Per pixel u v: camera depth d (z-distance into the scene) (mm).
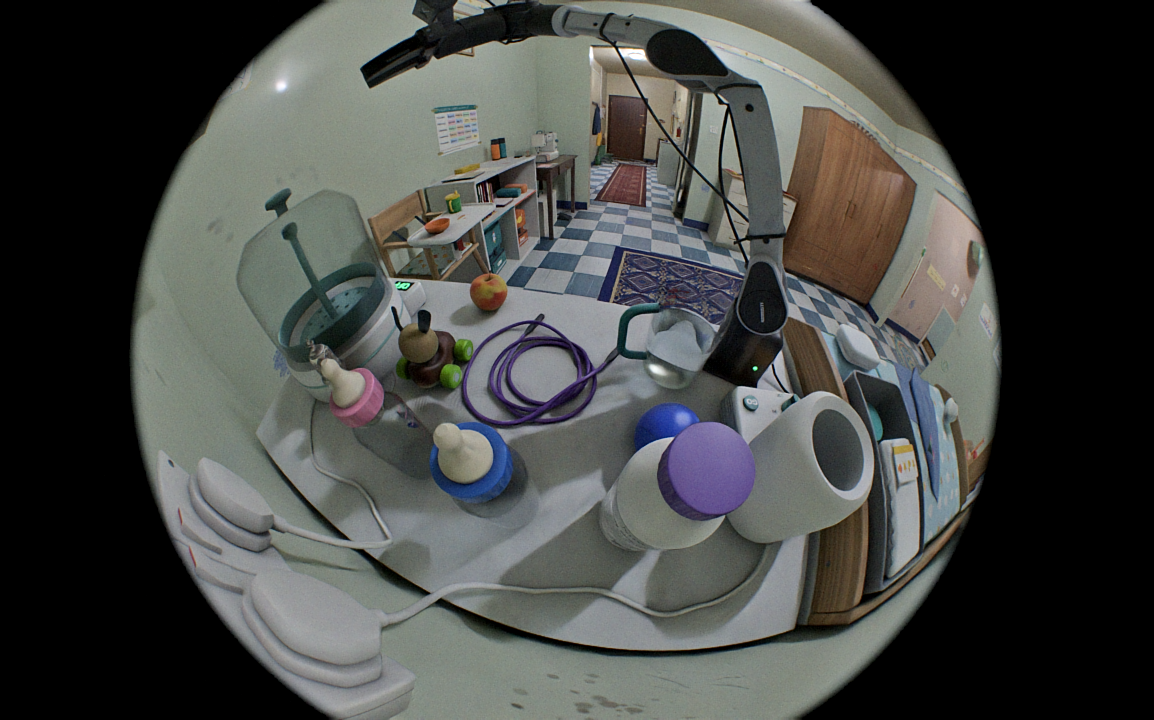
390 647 65
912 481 97
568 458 274
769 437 180
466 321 415
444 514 229
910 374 271
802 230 1859
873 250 1484
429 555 198
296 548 104
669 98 4748
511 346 366
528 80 1755
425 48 118
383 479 247
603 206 3208
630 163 6015
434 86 906
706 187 2430
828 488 110
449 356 335
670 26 92
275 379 667
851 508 96
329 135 544
